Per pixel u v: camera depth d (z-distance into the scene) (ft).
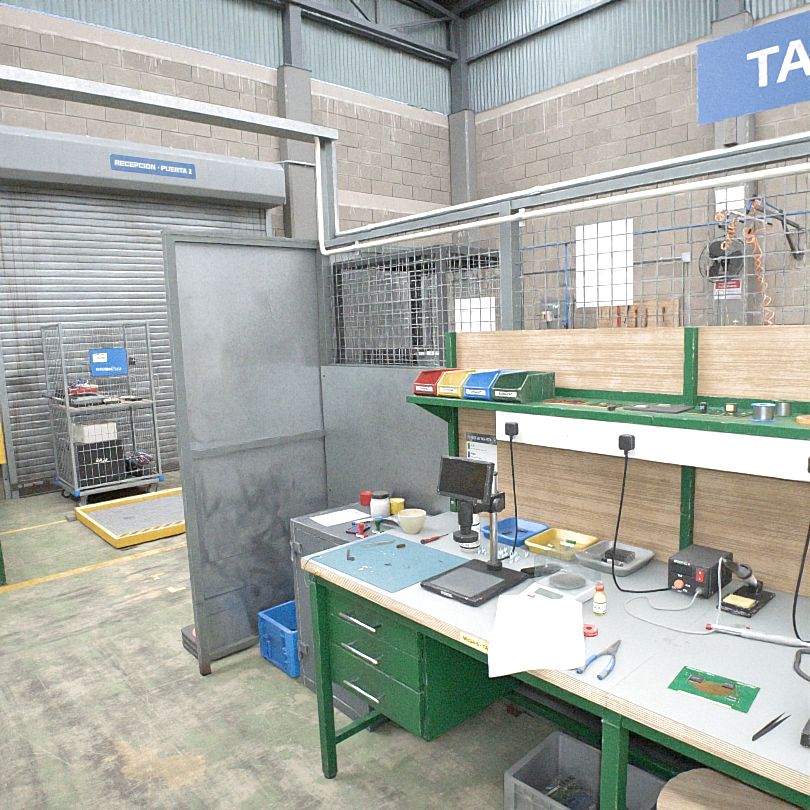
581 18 26.589
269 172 23.982
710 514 5.743
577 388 6.662
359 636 6.308
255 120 8.682
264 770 7.141
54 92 7.127
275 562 10.048
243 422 9.502
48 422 20.613
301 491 10.287
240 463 9.516
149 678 9.183
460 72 31.231
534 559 6.386
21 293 19.792
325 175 9.703
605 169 26.770
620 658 4.417
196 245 8.807
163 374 23.127
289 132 9.179
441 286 8.232
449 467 5.698
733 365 5.445
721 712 3.723
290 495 10.151
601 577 5.857
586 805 6.081
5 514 18.237
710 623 4.852
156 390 22.993
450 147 32.235
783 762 3.245
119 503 18.298
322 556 6.686
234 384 9.359
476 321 7.841
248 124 8.725
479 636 4.840
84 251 20.971
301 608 8.698
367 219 29.180
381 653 6.063
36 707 8.444
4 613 11.478
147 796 6.730
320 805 6.566
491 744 7.475
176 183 21.619
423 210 31.461
